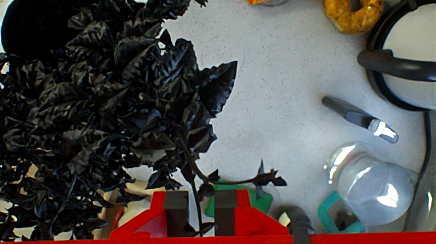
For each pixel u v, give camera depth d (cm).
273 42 66.4
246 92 67.9
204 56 65.8
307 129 70.6
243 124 69.2
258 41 66.1
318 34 66.8
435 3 65.5
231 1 64.2
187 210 17.1
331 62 68.1
